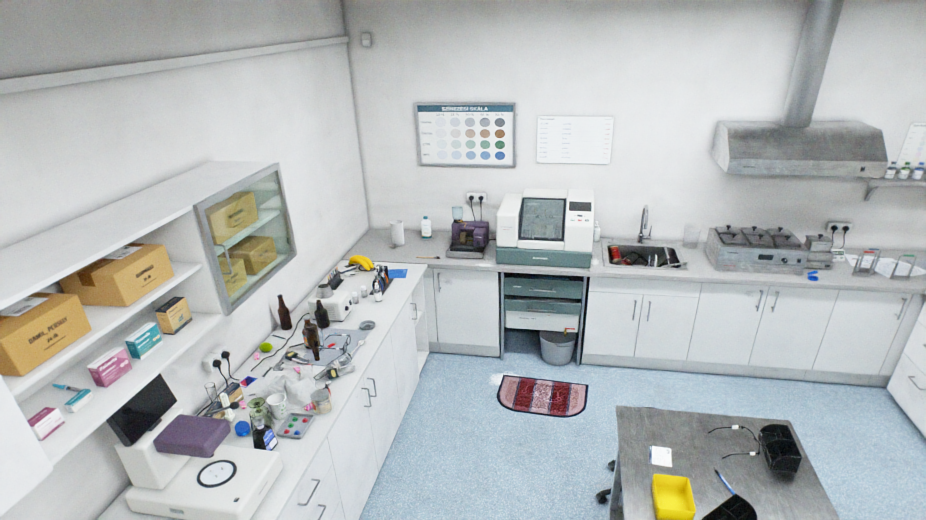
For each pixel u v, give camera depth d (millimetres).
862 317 3507
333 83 3670
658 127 3730
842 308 3502
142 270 1745
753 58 3423
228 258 2023
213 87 2454
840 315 3528
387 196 4357
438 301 4047
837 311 3518
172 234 1956
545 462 3263
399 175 4251
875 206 3717
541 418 3617
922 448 3264
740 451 2168
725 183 3828
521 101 3813
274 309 3109
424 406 3765
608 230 4157
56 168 1728
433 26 3679
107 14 1877
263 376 2698
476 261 3868
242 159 2711
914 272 3507
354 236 4215
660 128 3730
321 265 3676
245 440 2299
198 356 2473
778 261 3511
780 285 3462
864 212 3749
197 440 1861
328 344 2951
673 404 3698
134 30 1995
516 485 3111
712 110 3614
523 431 3511
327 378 2679
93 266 1690
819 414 3558
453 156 4085
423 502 3022
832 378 3833
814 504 1928
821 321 3572
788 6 3258
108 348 1900
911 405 3381
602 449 3343
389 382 3209
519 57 3675
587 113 3771
